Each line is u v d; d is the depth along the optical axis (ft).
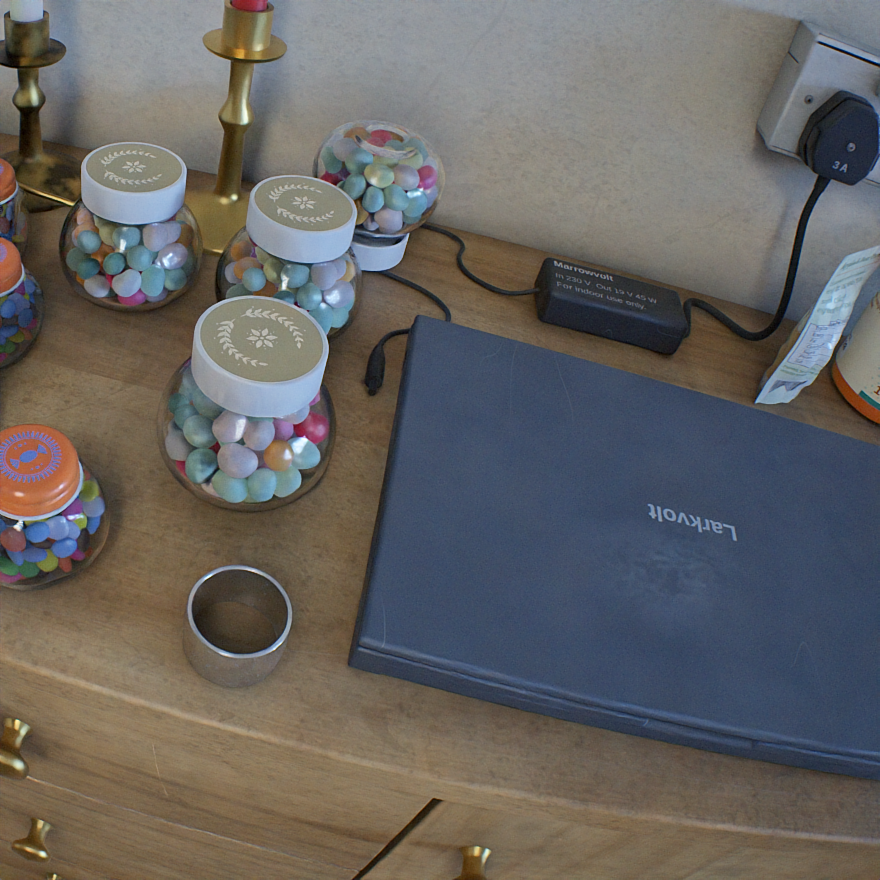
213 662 1.069
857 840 0.918
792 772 1.008
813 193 1.533
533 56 1.709
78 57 2.021
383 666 1.106
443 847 1.282
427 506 1.256
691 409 1.462
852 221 1.681
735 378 1.680
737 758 1.032
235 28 1.588
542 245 1.999
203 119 2.044
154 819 1.535
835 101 1.411
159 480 1.371
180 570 1.246
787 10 1.453
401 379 1.554
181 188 1.537
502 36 1.702
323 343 1.219
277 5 1.804
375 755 1.044
